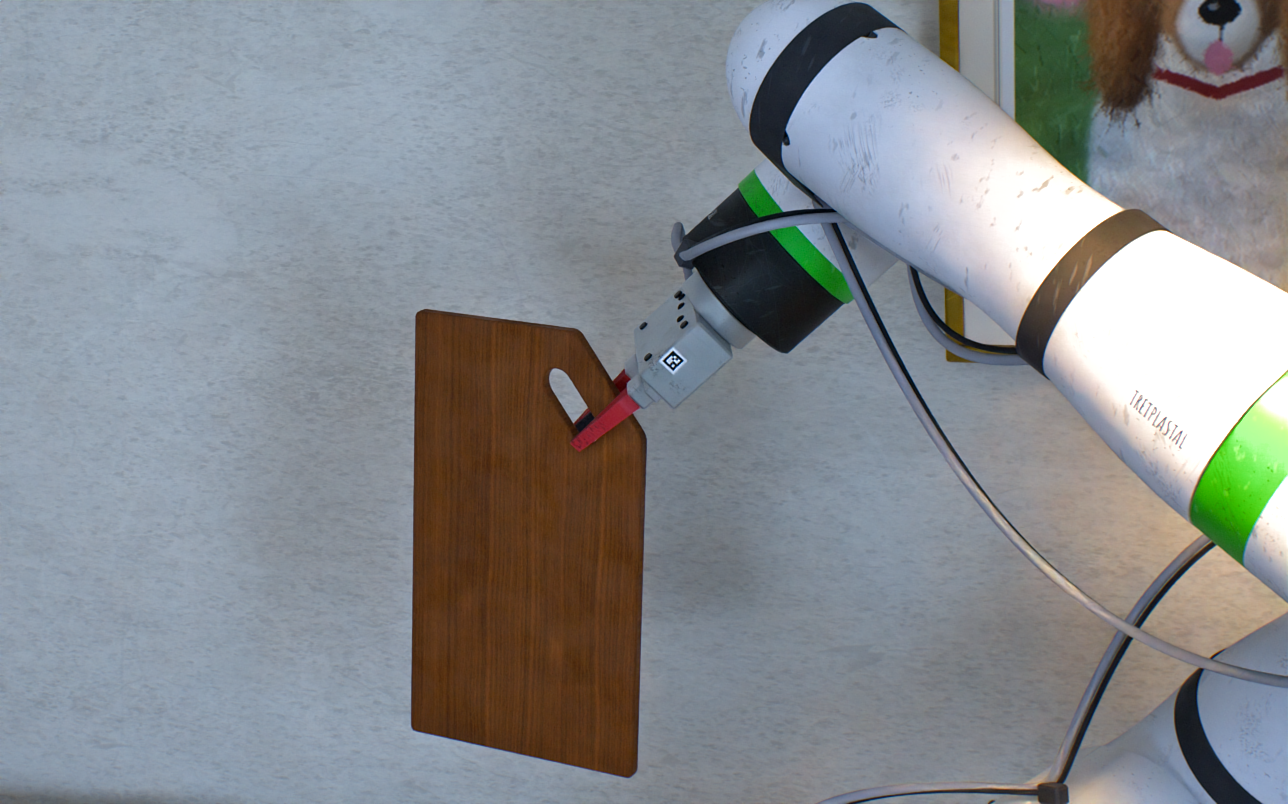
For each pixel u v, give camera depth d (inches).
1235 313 46.78
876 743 72.67
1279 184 62.99
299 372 74.31
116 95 73.00
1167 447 46.82
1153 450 47.16
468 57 69.24
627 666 61.77
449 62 69.46
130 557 78.44
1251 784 56.82
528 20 68.33
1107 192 64.36
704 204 68.60
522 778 76.80
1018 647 70.28
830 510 70.59
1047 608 69.61
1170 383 46.68
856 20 53.17
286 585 77.03
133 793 81.56
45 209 75.05
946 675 71.25
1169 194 63.90
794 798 74.12
